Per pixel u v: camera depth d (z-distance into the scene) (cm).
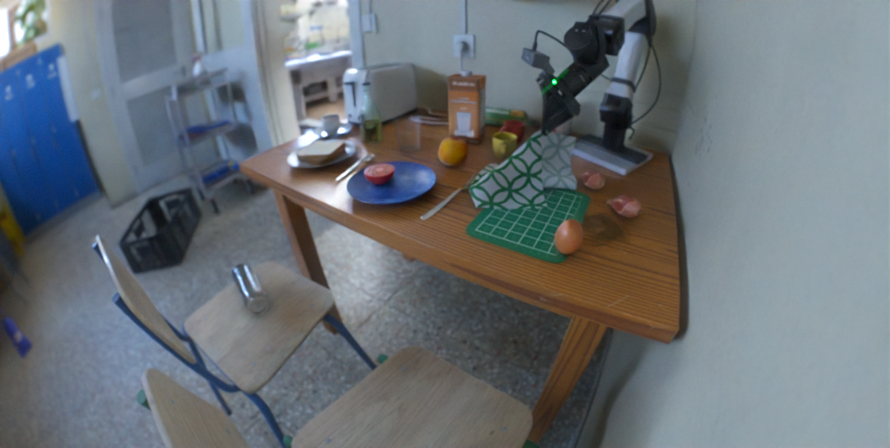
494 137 78.2
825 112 12.3
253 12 159.1
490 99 112.2
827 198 11.7
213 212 197.1
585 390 92.3
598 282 42.0
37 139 133.3
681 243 52.1
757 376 14.1
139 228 148.2
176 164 254.9
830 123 11.7
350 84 97.3
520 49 98.3
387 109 106.0
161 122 232.1
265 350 61.1
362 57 133.2
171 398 21.6
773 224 19.3
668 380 32.6
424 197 64.3
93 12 132.5
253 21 161.4
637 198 61.9
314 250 100.2
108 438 48.2
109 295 112.8
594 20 57.9
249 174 81.6
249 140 214.0
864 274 6.6
